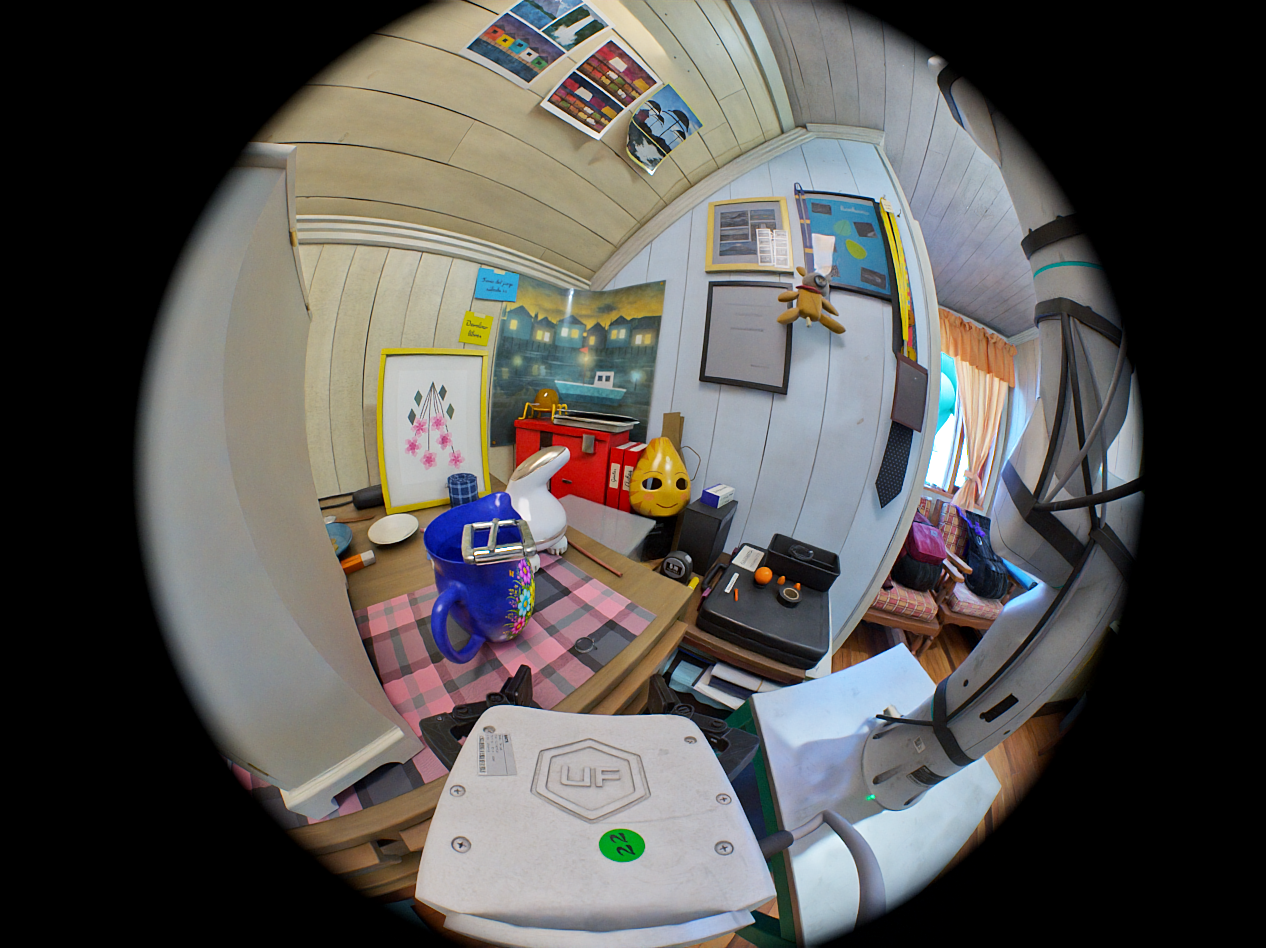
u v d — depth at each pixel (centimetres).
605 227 60.6
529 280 64.1
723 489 62.9
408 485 35.5
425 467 38.4
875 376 39.6
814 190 29.1
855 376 43.1
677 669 41.7
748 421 62.2
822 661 31.4
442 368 38.5
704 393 68.1
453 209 28.8
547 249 60.2
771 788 8.8
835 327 40.5
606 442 65.7
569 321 82.6
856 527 47.4
